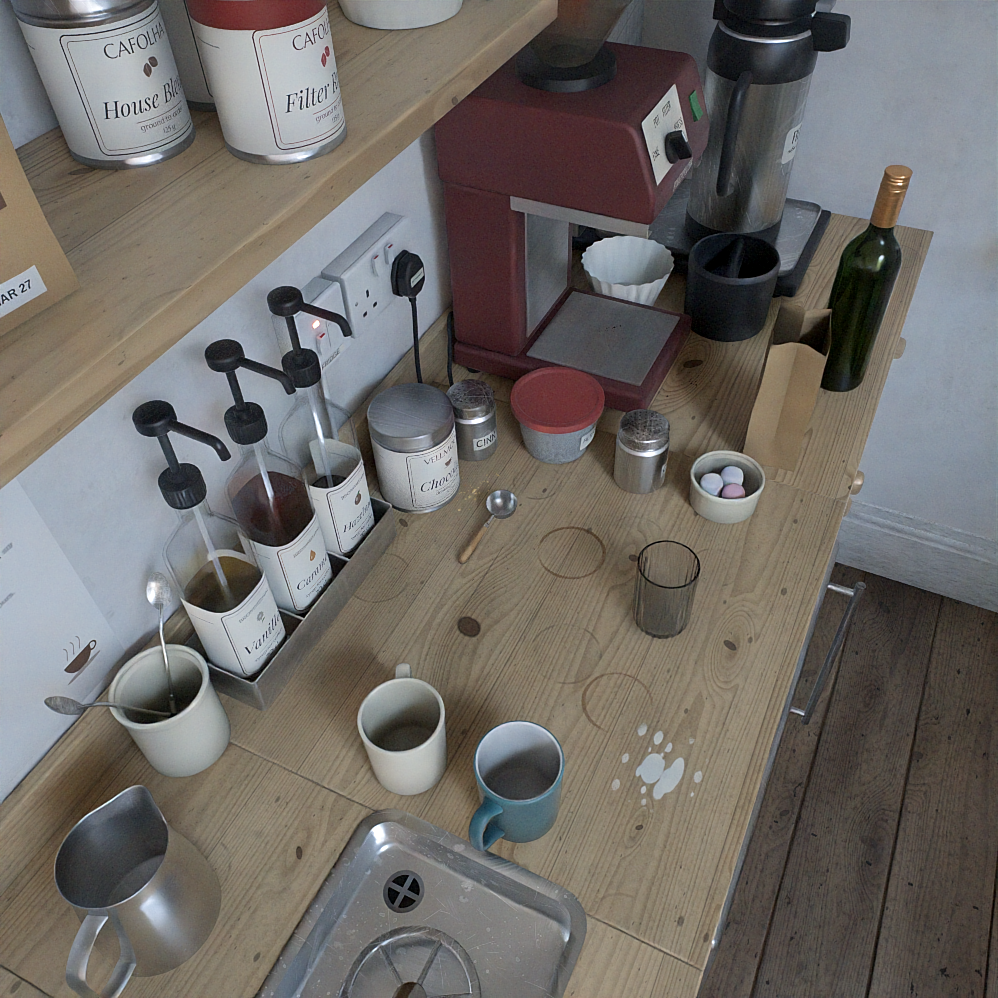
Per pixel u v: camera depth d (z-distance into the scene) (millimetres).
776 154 1363
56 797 865
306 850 858
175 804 894
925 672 2018
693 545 1102
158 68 597
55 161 631
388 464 1098
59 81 582
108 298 515
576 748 921
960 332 1723
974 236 1597
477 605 1049
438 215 1241
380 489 1167
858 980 1594
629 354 1276
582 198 1055
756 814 930
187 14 632
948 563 2076
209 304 539
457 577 1078
